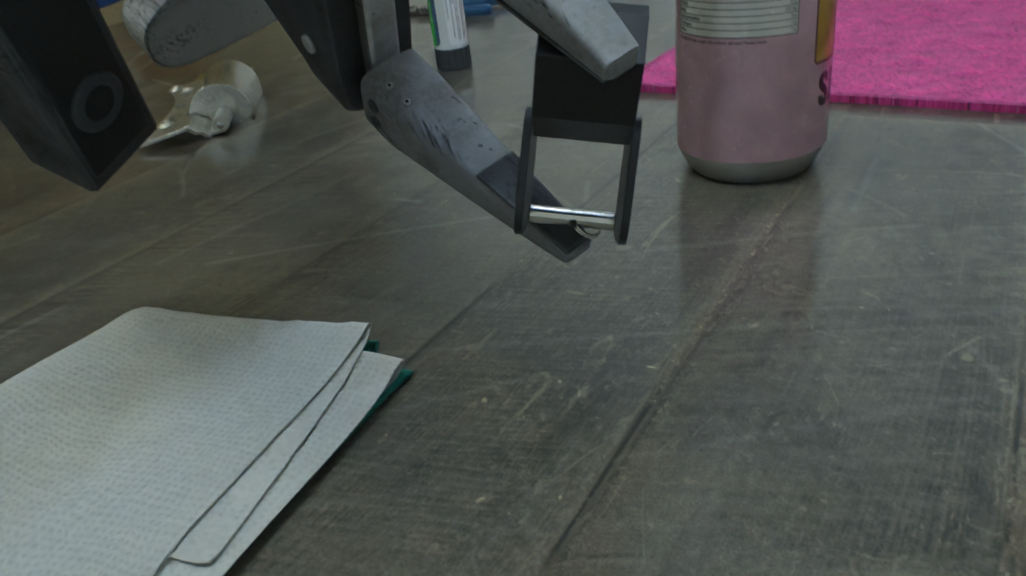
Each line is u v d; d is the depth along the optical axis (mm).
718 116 354
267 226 389
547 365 263
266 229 386
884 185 352
